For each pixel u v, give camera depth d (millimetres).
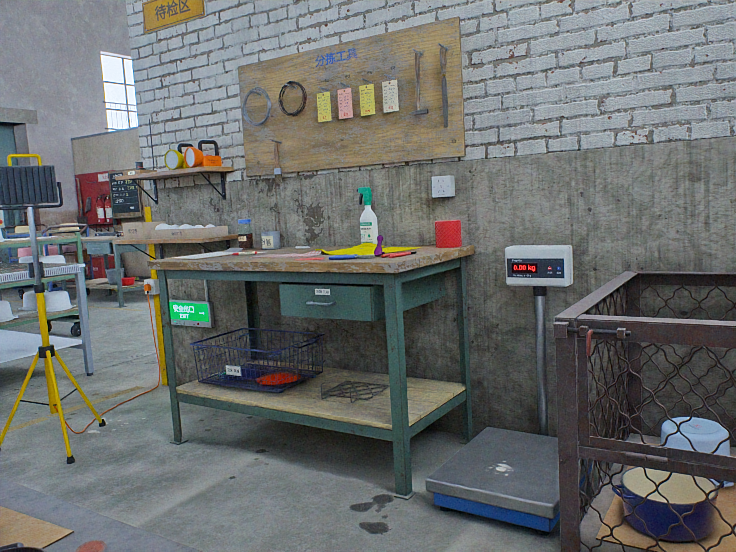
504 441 2428
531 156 2512
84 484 2555
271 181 3262
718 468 1418
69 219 10858
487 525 2055
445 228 2570
